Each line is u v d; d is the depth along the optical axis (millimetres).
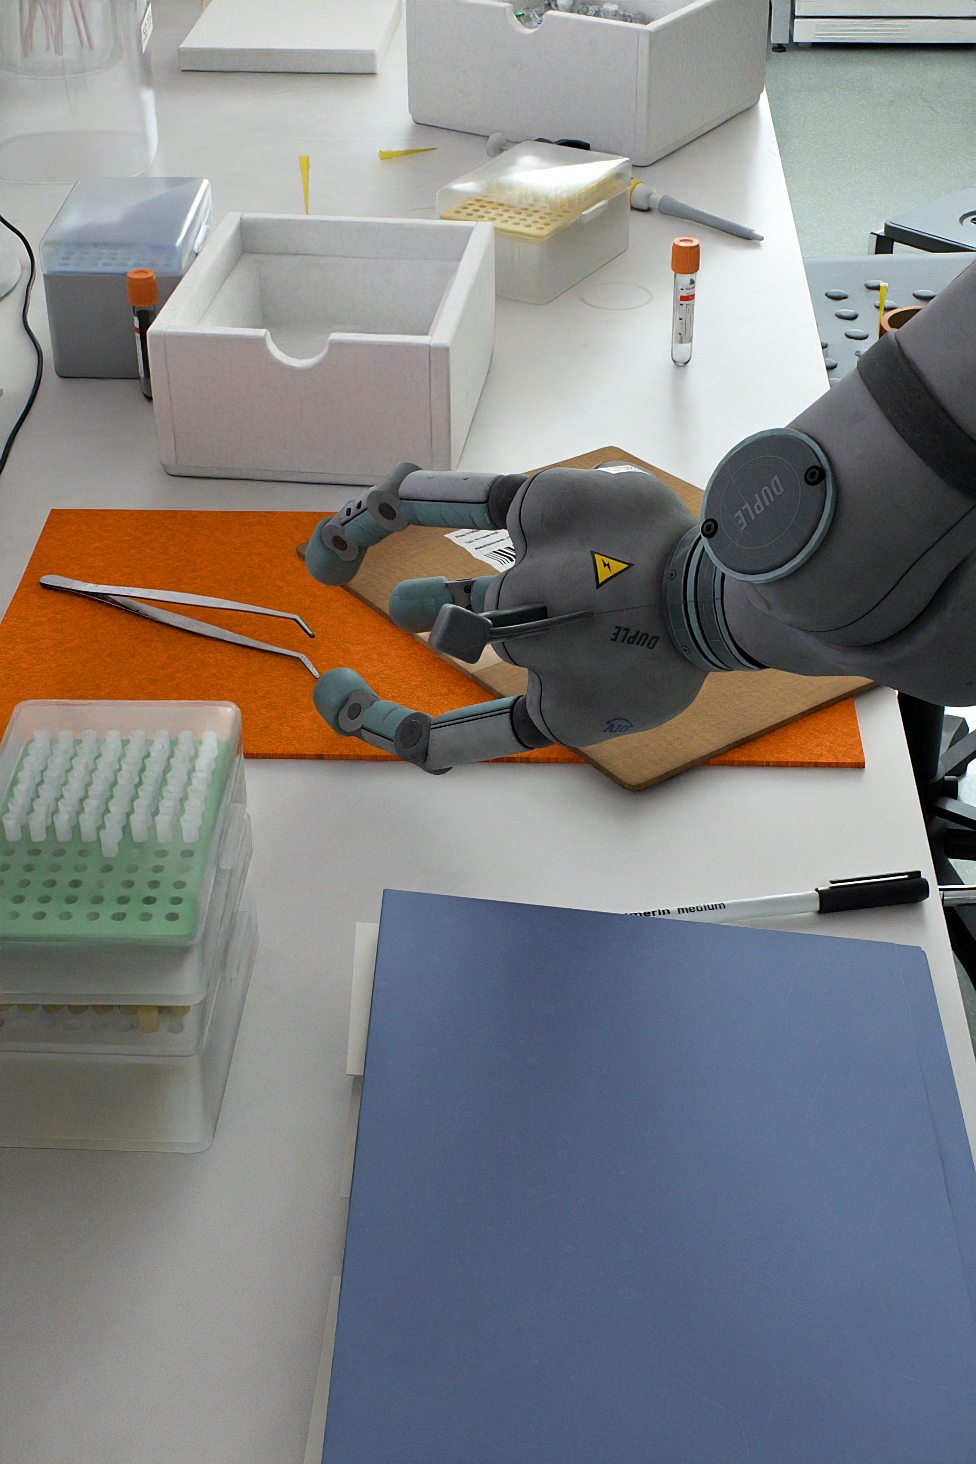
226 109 1798
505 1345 645
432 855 922
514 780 969
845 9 5038
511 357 1365
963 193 3335
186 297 1219
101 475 1228
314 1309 712
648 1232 690
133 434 1273
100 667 1046
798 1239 695
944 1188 723
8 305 1442
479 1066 746
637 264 1498
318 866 916
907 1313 674
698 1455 620
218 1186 759
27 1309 712
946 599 746
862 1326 668
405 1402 623
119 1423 674
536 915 820
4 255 1486
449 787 965
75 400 1314
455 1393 628
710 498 734
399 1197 690
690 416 1290
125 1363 693
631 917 826
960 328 689
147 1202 753
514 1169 707
